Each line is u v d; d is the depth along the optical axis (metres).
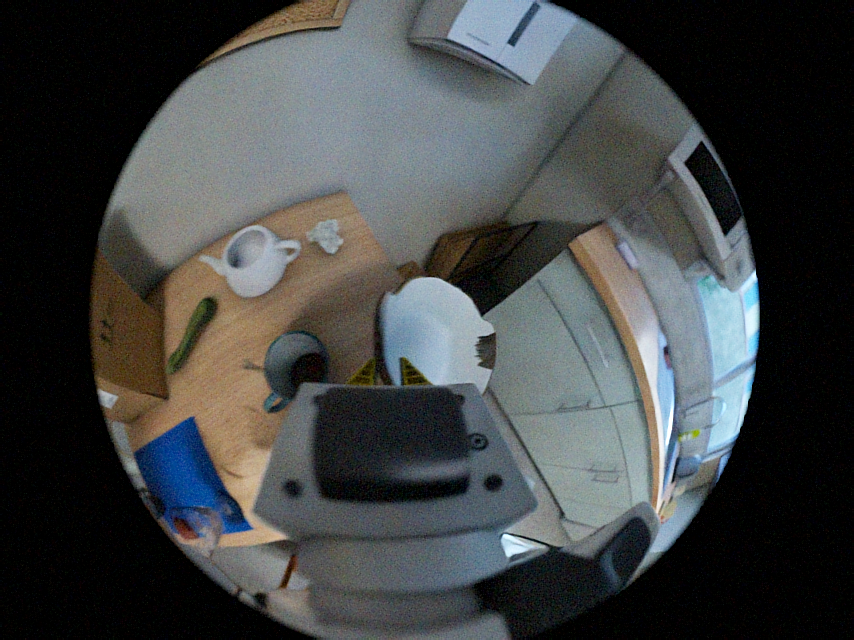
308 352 0.281
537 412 0.780
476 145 0.519
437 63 0.210
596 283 0.394
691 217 0.207
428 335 0.216
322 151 0.318
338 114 0.256
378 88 0.236
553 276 0.516
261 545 0.369
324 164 0.351
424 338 0.212
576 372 0.552
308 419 0.066
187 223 0.200
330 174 0.385
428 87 0.272
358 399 0.057
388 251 0.848
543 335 0.627
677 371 0.462
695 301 0.340
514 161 0.677
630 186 0.460
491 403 1.126
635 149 0.330
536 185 0.872
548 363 0.648
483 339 0.221
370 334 0.333
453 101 0.331
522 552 0.174
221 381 0.220
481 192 0.800
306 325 0.306
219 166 0.179
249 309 0.281
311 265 0.348
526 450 1.058
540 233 1.001
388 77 0.218
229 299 0.271
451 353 0.232
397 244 0.840
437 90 0.287
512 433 1.083
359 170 0.423
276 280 0.287
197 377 0.200
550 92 0.326
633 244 0.571
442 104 0.332
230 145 0.163
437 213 0.790
